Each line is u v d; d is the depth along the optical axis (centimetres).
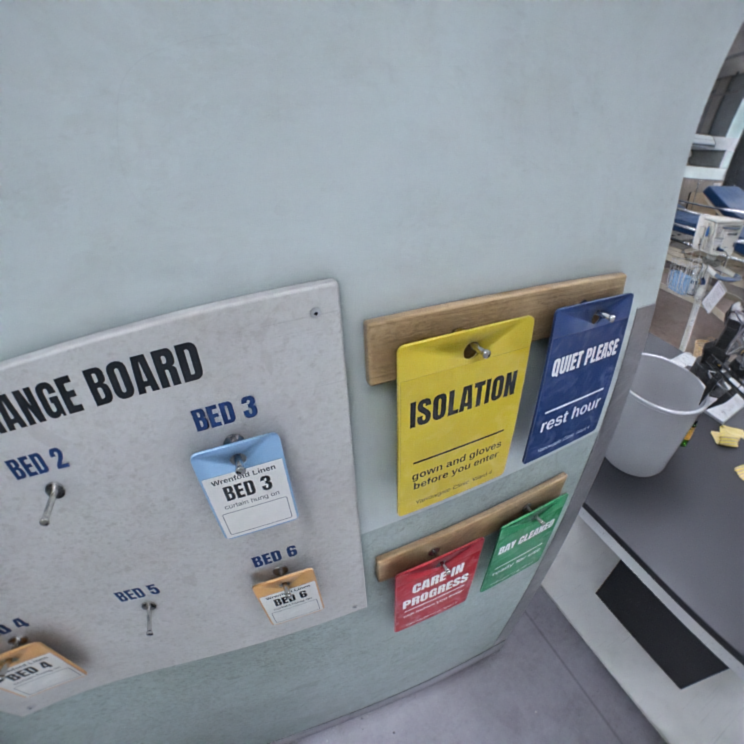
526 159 30.1
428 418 35.8
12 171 17.4
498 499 56.4
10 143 16.8
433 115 25.5
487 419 39.3
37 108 16.5
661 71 30.0
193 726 65.7
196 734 69.0
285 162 23.9
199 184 22.5
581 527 136.1
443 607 62.3
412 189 28.1
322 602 46.0
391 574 53.4
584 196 34.5
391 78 23.1
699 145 397.7
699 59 31.0
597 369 43.6
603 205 36.0
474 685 110.9
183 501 32.7
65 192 19.2
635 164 34.9
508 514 58.0
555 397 42.5
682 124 34.6
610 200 36.1
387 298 32.2
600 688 102.9
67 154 18.2
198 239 24.3
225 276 26.3
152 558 34.7
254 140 22.4
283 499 34.0
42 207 19.0
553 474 60.2
